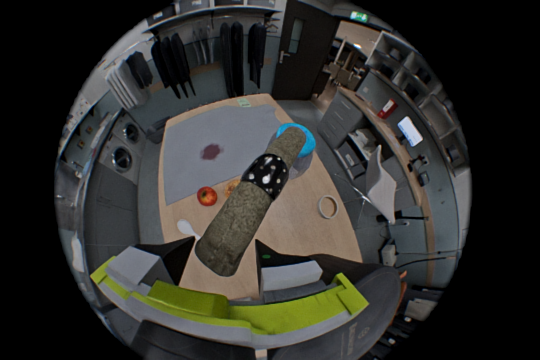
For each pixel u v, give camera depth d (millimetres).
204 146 441
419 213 647
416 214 700
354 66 3559
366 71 664
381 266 116
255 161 121
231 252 94
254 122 506
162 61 462
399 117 640
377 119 764
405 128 571
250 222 102
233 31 493
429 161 418
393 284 94
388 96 628
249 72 1388
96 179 405
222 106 548
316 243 352
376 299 88
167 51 357
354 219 1310
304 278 53
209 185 388
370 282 104
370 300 89
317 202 401
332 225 376
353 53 2307
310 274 53
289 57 1111
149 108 1109
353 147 1518
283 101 2052
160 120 1357
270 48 993
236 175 409
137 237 933
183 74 727
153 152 1429
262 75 1511
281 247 342
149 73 548
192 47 616
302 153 272
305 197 404
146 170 1311
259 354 158
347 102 950
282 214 378
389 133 713
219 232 97
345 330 70
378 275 107
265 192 110
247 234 100
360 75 2912
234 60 924
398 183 706
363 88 906
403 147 703
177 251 73
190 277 278
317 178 434
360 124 1034
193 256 306
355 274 128
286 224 368
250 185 109
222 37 519
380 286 98
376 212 1073
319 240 355
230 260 94
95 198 376
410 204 579
